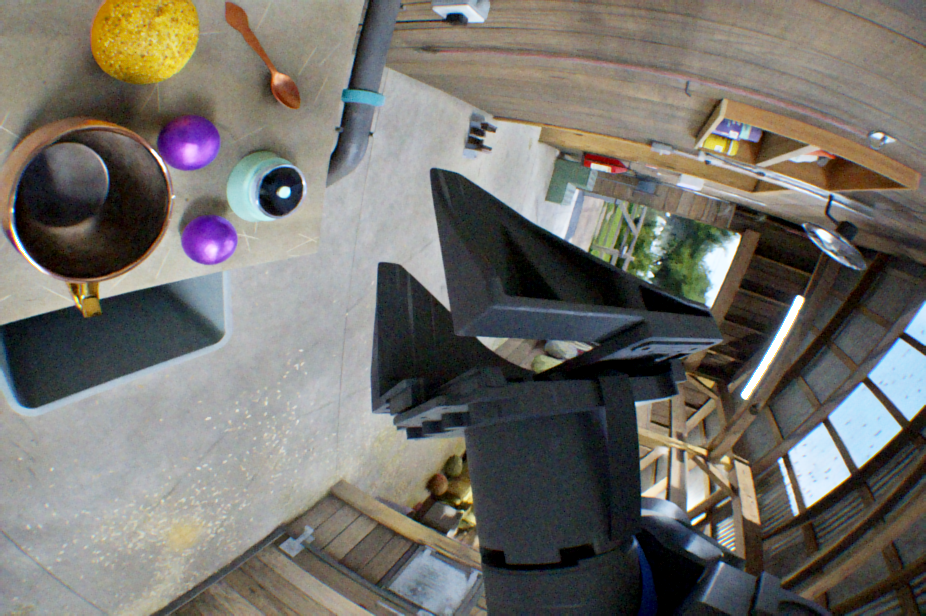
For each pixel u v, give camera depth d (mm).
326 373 1985
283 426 1798
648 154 3059
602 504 103
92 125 107
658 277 28238
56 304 176
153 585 1144
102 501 917
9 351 230
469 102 2086
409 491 4357
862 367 2456
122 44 132
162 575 1199
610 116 1613
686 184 3157
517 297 90
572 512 100
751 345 5024
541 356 4662
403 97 1647
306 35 261
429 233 2390
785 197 2301
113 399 940
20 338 261
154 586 1150
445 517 4983
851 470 1950
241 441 1551
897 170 639
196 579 1427
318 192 360
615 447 107
